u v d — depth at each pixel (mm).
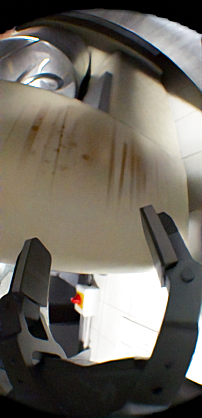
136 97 281
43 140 160
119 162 212
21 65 364
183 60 128
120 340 413
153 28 81
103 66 387
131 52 344
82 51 291
